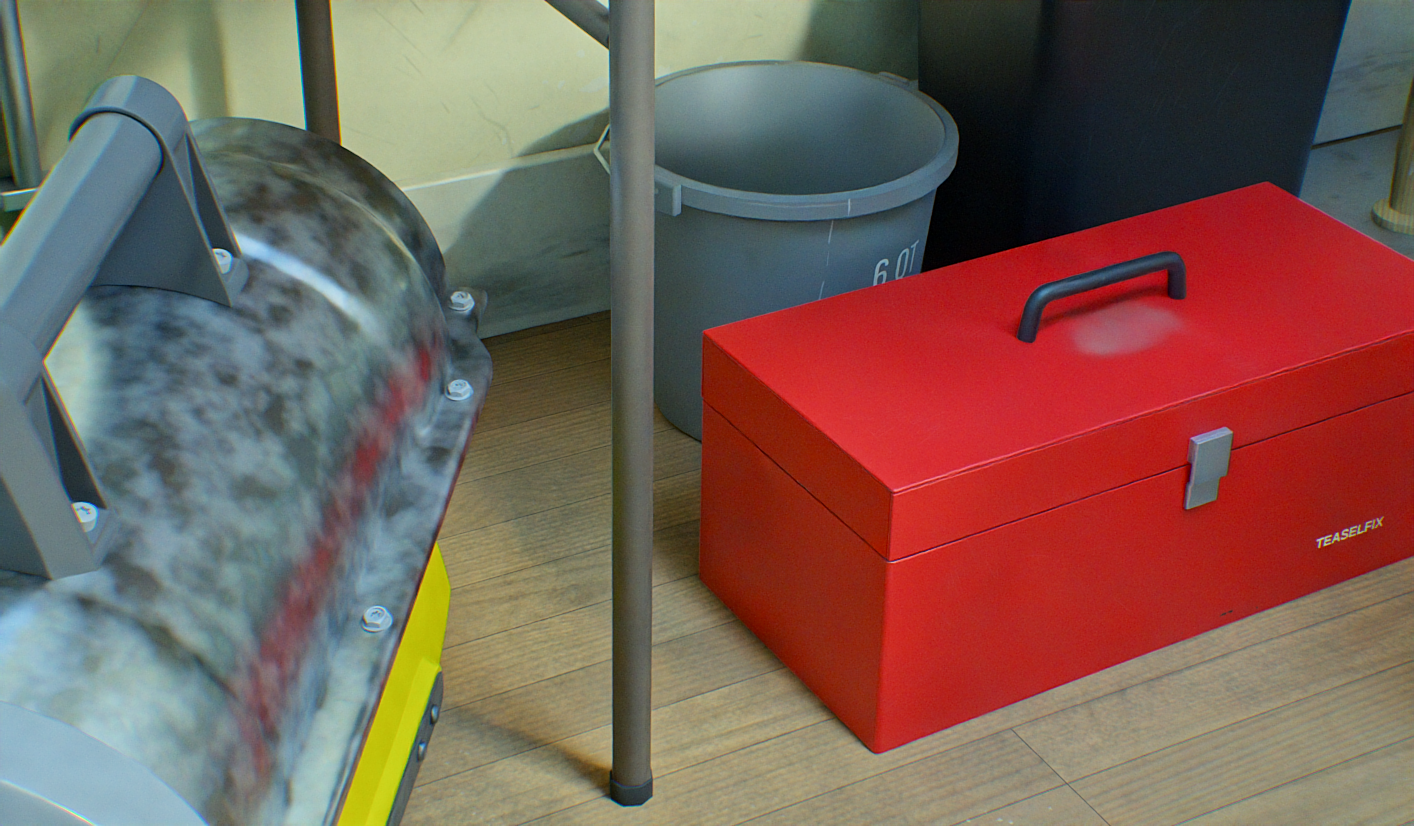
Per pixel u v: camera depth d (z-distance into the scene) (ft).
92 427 3.364
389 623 3.574
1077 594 4.671
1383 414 4.943
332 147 4.086
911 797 4.460
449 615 4.913
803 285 5.210
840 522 4.456
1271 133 5.852
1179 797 4.493
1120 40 5.433
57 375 3.455
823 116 5.741
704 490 4.924
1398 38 7.129
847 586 4.493
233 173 3.860
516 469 5.414
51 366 3.476
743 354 4.676
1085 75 5.436
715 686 4.733
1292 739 4.660
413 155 5.659
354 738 3.396
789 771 4.513
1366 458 4.980
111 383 3.442
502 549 5.130
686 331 5.371
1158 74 5.550
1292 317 4.893
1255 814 4.460
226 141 4.030
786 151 5.792
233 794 3.130
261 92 5.391
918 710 4.567
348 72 5.476
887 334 4.769
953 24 5.712
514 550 5.128
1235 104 5.734
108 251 3.302
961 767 4.542
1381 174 6.975
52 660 3.022
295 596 3.406
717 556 4.946
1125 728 4.667
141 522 3.258
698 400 5.465
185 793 3.042
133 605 3.157
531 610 4.937
